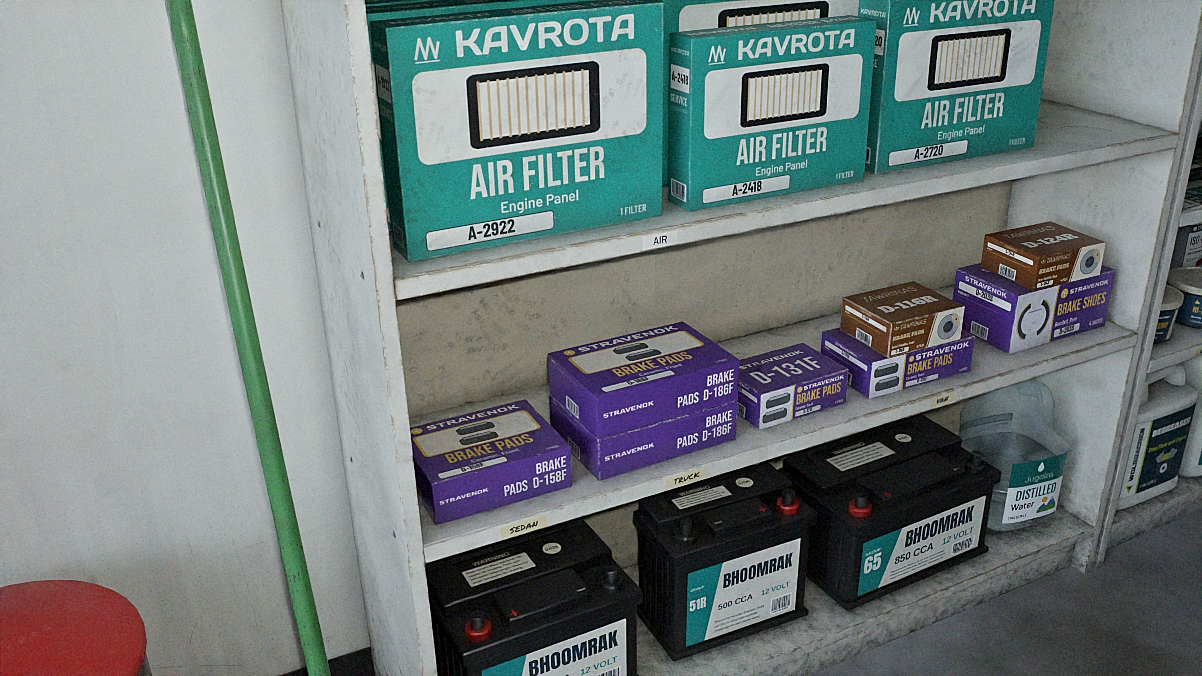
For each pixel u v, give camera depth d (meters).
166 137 1.184
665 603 1.519
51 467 1.263
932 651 1.689
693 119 1.177
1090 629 1.724
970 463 1.685
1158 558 1.889
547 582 1.415
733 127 1.205
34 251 1.165
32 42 1.088
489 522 1.225
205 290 1.270
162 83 1.161
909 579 1.674
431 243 1.094
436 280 1.068
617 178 1.165
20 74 1.094
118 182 1.179
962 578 1.697
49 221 1.161
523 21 1.049
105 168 1.167
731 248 1.597
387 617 1.387
